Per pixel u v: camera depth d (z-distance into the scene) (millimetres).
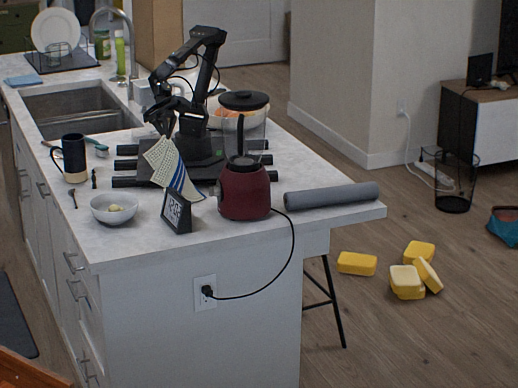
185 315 2512
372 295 3905
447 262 4181
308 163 2950
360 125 5253
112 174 2871
